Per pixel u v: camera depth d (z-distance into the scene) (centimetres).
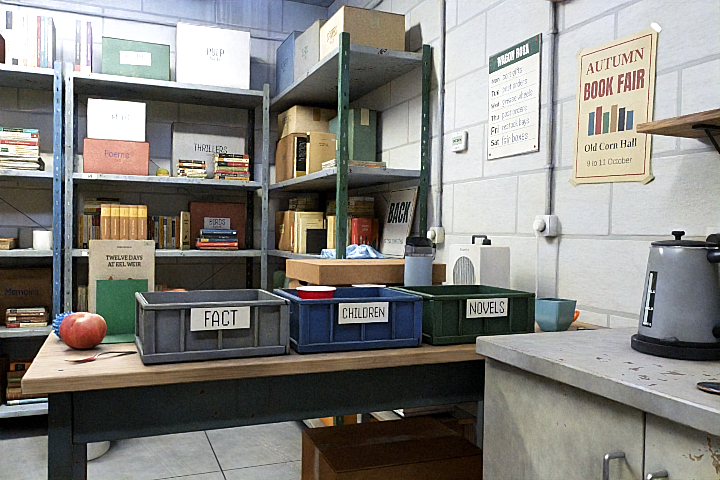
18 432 325.4
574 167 191.4
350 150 326.1
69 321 129.0
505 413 126.8
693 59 152.5
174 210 382.5
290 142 363.1
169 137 380.2
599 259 181.8
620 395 94.8
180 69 344.6
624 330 144.9
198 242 355.4
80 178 320.5
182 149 364.9
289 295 137.7
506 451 126.4
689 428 86.2
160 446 308.0
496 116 230.4
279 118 389.2
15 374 321.3
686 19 154.5
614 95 176.2
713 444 82.7
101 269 150.0
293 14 408.4
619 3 175.1
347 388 132.5
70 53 357.5
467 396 144.4
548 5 204.0
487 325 147.1
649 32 164.8
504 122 225.6
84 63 326.6
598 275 182.1
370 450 165.5
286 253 344.7
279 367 122.6
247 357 125.6
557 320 161.2
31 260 352.6
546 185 201.0
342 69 261.7
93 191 364.4
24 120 349.4
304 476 179.3
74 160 358.3
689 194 153.3
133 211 333.0
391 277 174.6
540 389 116.4
